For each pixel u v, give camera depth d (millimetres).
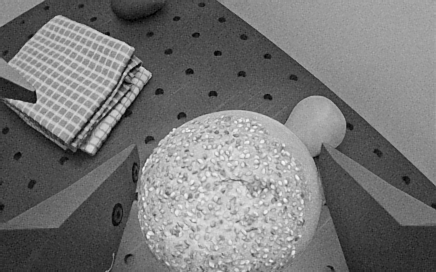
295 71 449
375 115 391
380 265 81
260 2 434
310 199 117
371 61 343
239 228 106
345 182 102
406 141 371
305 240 117
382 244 81
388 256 78
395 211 78
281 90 432
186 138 118
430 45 269
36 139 391
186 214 106
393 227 75
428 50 274
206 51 463
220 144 113
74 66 369
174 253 109
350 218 99
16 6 492
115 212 103
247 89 432
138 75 416
